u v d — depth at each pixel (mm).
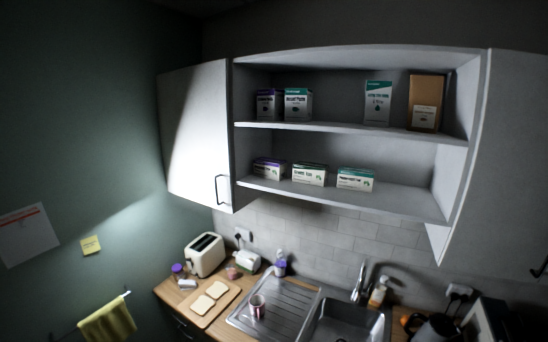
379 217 888
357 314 971
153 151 962
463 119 471
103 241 758
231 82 714
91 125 670
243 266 1210
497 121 369
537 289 573
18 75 405
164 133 955
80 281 655
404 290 909
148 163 945
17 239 448
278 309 966
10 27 343
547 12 375
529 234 371
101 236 749
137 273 923
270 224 1201
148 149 934
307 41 836
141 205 932
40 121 498
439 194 610
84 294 666
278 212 1149
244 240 1350
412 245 842
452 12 547
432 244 617
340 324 1010
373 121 674
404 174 791
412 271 868
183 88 813
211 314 892
